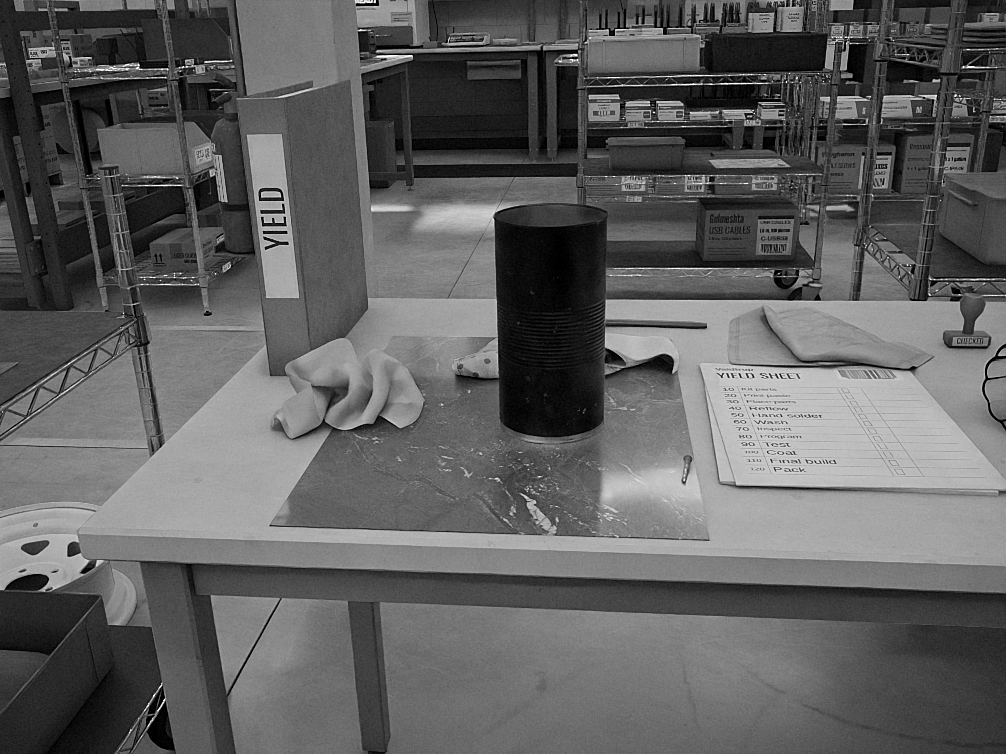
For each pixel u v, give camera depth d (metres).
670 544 0.694
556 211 0.878
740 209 3.590
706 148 7.989
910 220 5.180
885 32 1.987
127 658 1.473
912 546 0.683
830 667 1.718
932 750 1.522
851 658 1.740
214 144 2.107
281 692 1.693
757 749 1.534
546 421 0.850
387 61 5.497
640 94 7.992
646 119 5.075
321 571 0.775
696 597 0.746
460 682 1.706
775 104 5.002
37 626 1.452
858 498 0.751
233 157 2.103
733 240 3.630
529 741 1.563
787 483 0.768
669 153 3.559
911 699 1.634
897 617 0.734
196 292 4.187
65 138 8.116
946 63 1.599
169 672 0.818
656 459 0.823
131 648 1.496
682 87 7.936
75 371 3.278
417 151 8.275
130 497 0.784
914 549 0.679
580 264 0.803
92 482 2.484
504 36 7.512
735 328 1.150
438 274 4.368
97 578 1.853
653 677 1.705
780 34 3.328
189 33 4.056
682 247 3.888
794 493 0.762
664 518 0.727
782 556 0.681
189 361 3.344
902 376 0.980
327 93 1.070
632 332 1.149
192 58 3.765
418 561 0.714
